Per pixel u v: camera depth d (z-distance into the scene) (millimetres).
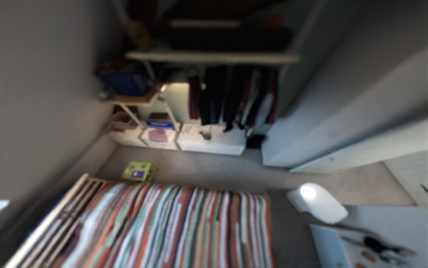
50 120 967
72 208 1275
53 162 1412
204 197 1538
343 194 1990
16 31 497
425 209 1043
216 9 914
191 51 857
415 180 1930
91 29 799
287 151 1684
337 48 1044
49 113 914
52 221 1116
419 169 1906
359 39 871
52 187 1707
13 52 528
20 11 474
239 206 1468
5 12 443
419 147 1153
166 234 1309
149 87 1292
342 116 987
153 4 922
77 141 1645
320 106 1144
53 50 669
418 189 1890
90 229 1251
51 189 1690
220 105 1236
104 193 1477
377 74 729
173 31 781
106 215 1329
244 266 1148
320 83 1182
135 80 1080
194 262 1172
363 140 1137
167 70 1148
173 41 815
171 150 2578
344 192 2009
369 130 1106
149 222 1376
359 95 812
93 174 2229
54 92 840
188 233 1312
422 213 1055
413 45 607
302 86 1434
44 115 884
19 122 746
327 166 1815
